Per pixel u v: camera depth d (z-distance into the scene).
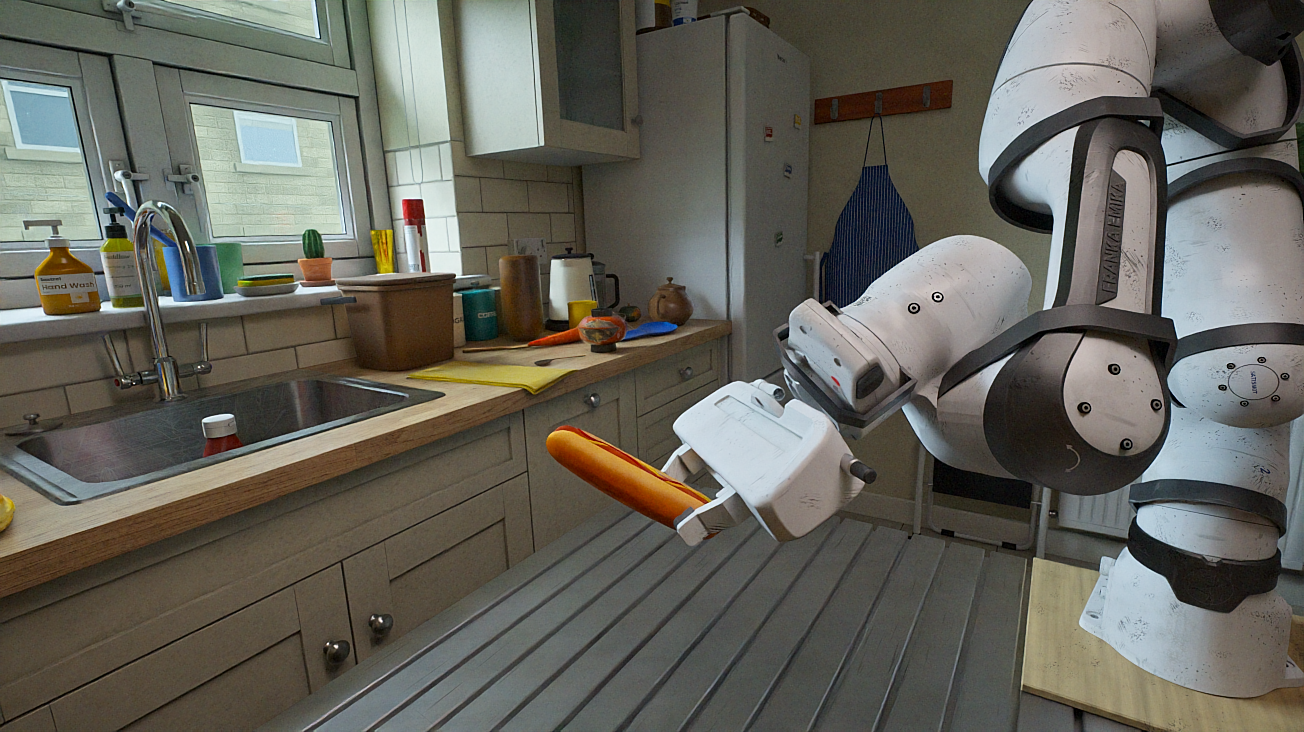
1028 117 0.463
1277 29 0.467
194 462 0.816
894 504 2.499
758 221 1.958
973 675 0.668
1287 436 0.611
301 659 0.890
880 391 0.424
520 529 1.246
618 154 1.885
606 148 1.833
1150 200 0.396
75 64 1.290
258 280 1.337
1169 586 0.635
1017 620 0.757
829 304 0.466
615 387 1.487
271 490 0.789
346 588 0.934
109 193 1.150
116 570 0.692
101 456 1.032
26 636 0.639
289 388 1.286
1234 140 0.534
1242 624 0.609
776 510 0.363
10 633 0.629
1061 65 0.464
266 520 0.833
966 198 2.168
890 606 0.793
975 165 2.135
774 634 0.747
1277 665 0.618
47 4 1.248
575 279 1.802
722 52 1.807
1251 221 0.546
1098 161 0.400
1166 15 0.497
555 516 1.348
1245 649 0.611
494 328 1.729
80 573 0.666
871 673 0.676
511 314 1.632
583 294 1.815
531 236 2.024
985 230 2.156
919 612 0.789
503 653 0.730
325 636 0.910
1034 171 0.443
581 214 2.228
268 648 0.849
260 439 1.241
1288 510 1.795
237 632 0.806
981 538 2.312
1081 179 0.401
